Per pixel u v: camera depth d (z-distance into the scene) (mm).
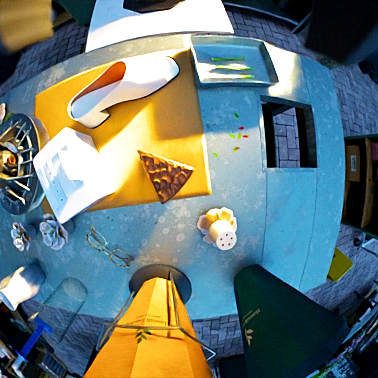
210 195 360
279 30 1018
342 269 862
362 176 1115
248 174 357
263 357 144
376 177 821
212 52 301
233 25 1017
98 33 284
